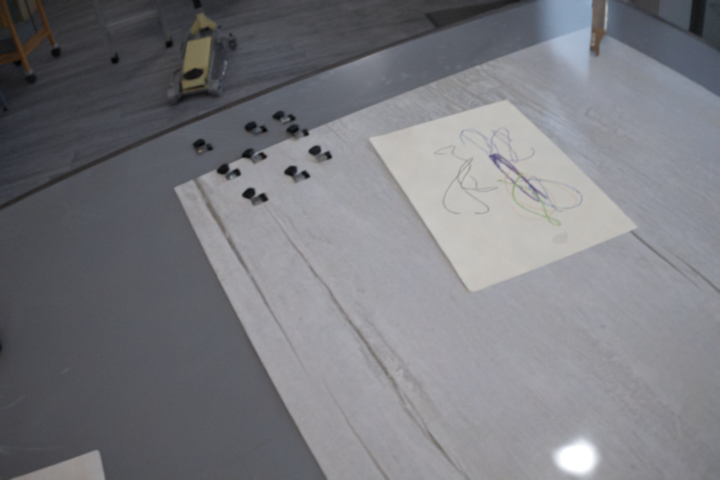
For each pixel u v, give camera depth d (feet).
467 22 3.454
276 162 2.614
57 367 1.917
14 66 11.897
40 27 13.618
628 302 1.821
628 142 2.423
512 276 1.969
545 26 3.321
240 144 2.768
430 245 2.127
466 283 1.971
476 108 2.731
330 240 2.210
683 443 1.433
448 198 2.292
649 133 2.453
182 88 9.211
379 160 2.529
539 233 2.097
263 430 1.672
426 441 1.580
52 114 9.641
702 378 1.568
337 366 1.802
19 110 10.062
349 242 2.190
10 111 10.121
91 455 1.645
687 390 1.551
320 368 1.803
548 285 1.922
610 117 2.570
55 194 2.696
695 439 1.433
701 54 2.951
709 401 1.508
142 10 12.827
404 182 2.394
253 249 2.226
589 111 2.621
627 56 2.971
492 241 2.099
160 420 1.728
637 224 2.066
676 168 2.263
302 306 1.994
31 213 2.613
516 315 1.852
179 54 10.530
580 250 2.011
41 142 8.962
